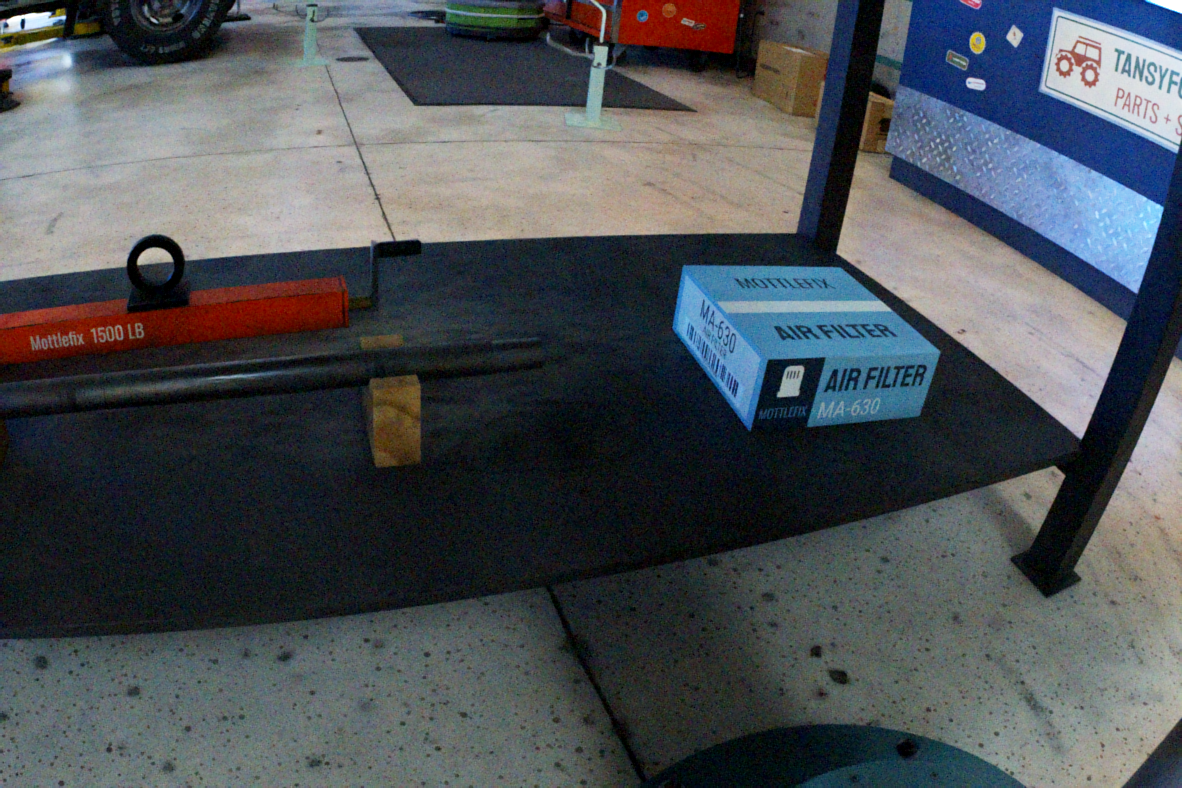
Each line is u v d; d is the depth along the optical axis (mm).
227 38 4634
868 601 949
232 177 2110
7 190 1956
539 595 919
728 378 926
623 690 807
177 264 878
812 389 874
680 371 982
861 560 1017
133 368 853
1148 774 203
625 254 1290
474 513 720
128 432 750
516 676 810
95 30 5091
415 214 1947
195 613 567
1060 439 932
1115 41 1780
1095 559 1035
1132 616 923
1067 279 2145
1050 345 1711
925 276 1984
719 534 728
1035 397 1472
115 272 1067
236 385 703
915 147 2681
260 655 781
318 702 742
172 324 894
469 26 4673
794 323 920
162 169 2151
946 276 2009
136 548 614
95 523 629
